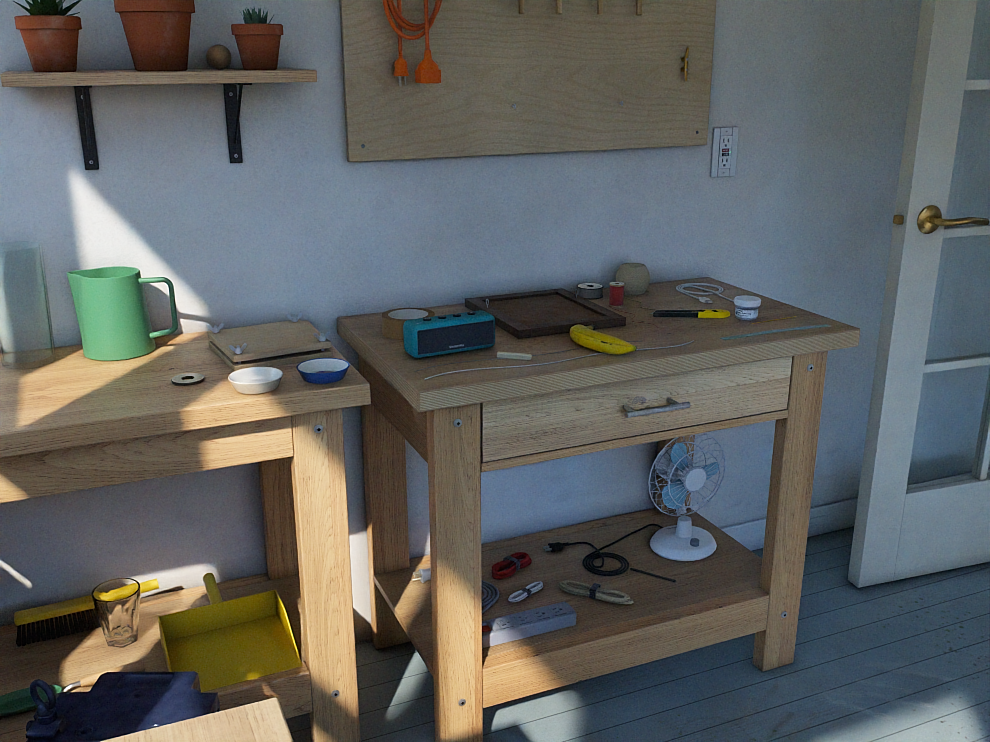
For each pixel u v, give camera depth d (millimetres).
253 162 1902
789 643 2209
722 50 2243
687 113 2236
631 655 2026
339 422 1688
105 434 1496
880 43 2414
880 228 2590
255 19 1714
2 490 1499
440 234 2100
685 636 2072
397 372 1705
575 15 2060
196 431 1593
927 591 2529
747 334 1921
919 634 2343
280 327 1868
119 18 1738
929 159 2192
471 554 1793
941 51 2117
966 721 2040
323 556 1752
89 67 1742
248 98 1864
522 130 2088
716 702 2102
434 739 1992
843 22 2352
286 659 1843
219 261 1931
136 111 1793
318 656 1809
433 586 1806
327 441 1690
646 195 2275
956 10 2098
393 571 2240
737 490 2660
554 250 2221
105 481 1557
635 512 2521
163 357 1791
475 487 1754
